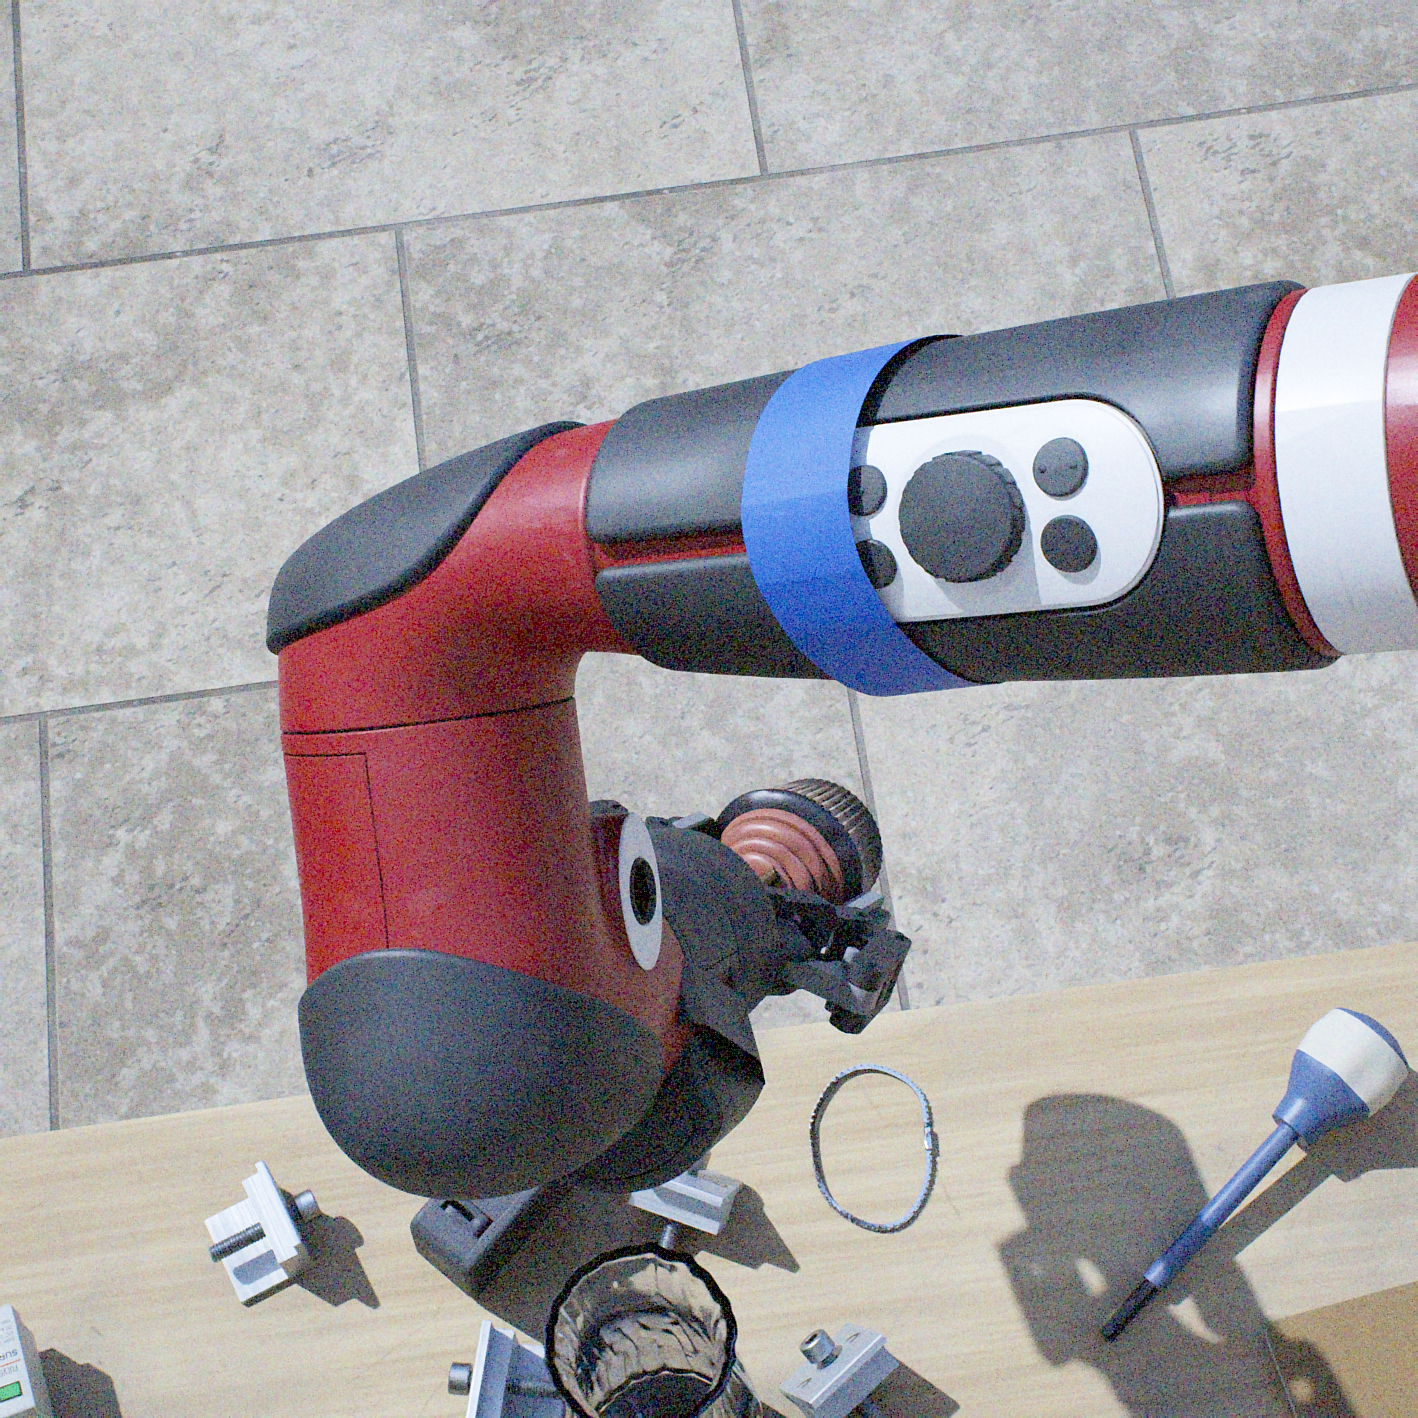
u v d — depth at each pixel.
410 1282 1.247
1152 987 1.291
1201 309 0.703
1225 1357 1.219
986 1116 1.268
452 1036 0.807
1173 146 2.406
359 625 0.809
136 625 2.251
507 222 2.402
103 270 2.397
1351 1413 1.199
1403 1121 1.260
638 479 0.761
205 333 2.366
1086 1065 1.276
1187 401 0.685
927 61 2.455
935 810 2.154
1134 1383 1.215
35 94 2.479
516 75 2.467
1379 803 2.142
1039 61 2.450
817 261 2.372
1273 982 1.290
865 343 2.336
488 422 2.318
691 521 0.750
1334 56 2.438
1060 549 0.699
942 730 2.182
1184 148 2.405
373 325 2.363
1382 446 0.663
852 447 0.729
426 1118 0.809
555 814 0.828
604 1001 0.838
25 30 2.509
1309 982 1.289
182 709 2.217
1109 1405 1.212
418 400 2.330
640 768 2.179
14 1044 2.104
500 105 2.454
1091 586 0.702
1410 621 0.682
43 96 2.477
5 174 2.443
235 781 2.189
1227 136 2.408
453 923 0.812
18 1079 2.092
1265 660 0.706
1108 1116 1.266
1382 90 2.421
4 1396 1.190
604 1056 0.830
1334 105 2.417
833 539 0.724
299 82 2.473
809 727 2.188
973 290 2.353
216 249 2.402
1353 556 0.673
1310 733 2.169
